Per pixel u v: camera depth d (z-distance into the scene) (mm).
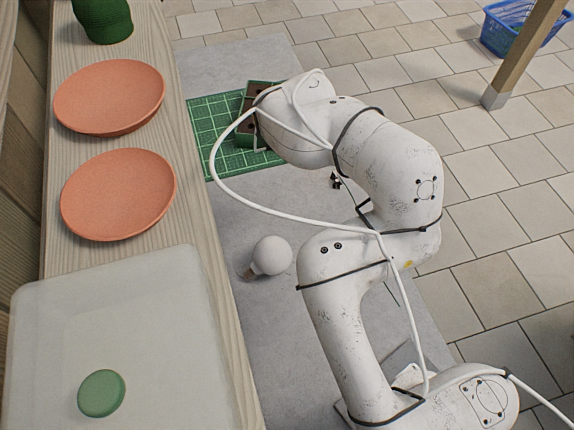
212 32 2728
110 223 424
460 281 1709
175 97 544
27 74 655
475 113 2286
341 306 383
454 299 1665
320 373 682
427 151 368
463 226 1863
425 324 729
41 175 609
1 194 481
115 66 559
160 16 654
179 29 2749
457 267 1746
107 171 464
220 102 1057
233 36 2704
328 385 671
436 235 418
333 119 446
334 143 440
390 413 370
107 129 502
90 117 514
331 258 394
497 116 2273
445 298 1668
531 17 1868
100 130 501
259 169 929
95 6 557
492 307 1645
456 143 2156
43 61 747
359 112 433
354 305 392
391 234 406
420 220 388
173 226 429
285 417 644
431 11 2875
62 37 621
